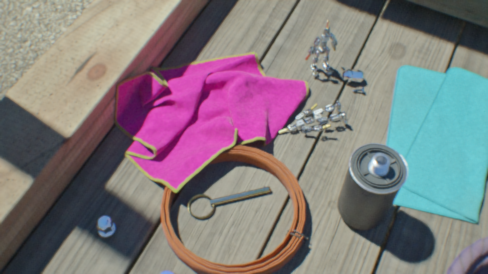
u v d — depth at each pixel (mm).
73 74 897
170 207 857
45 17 1946
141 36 950
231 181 893
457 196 891
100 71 903
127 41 942
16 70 1806
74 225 838
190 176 859
